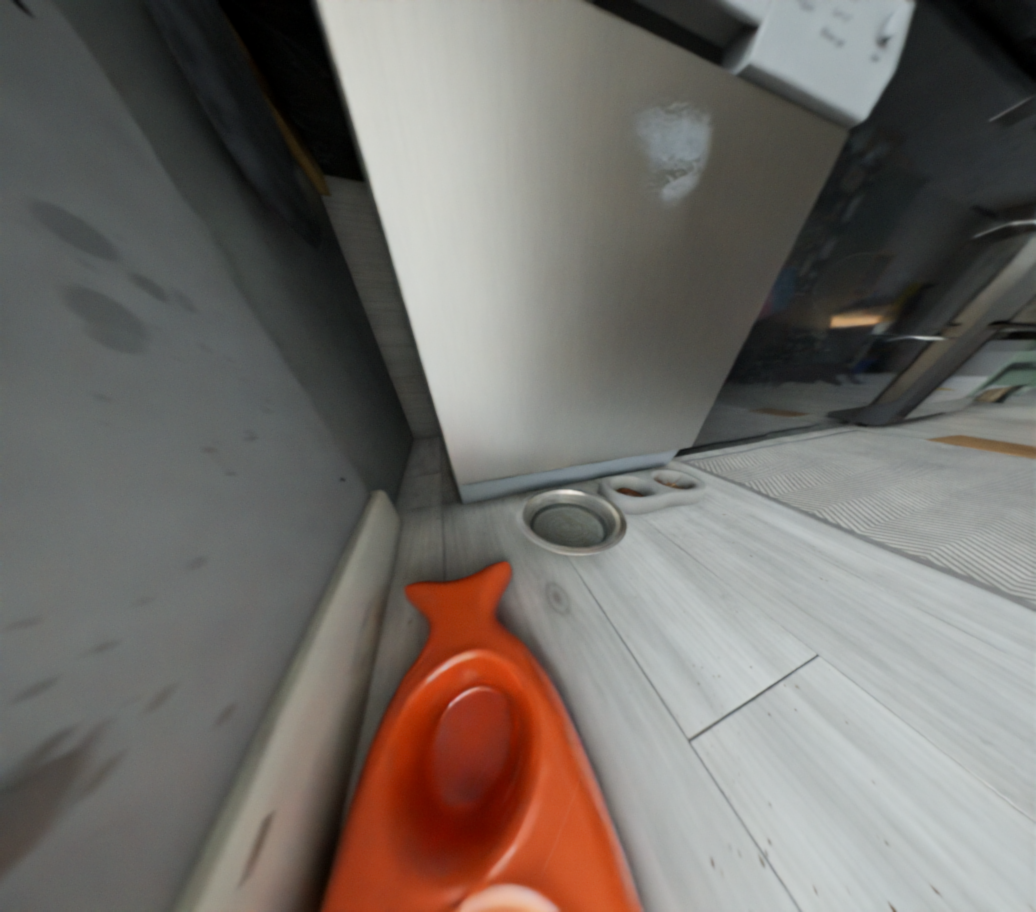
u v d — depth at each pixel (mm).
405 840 136
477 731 198
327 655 186
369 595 269
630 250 290
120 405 115
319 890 136
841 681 229
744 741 194
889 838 154
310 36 295
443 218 224
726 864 147
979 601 300
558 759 161
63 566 89
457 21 169
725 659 246
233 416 173
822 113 273
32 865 71
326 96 362
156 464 123
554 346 330
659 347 386
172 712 107
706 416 535
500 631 240
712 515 468
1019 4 276
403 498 539
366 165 193
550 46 188
